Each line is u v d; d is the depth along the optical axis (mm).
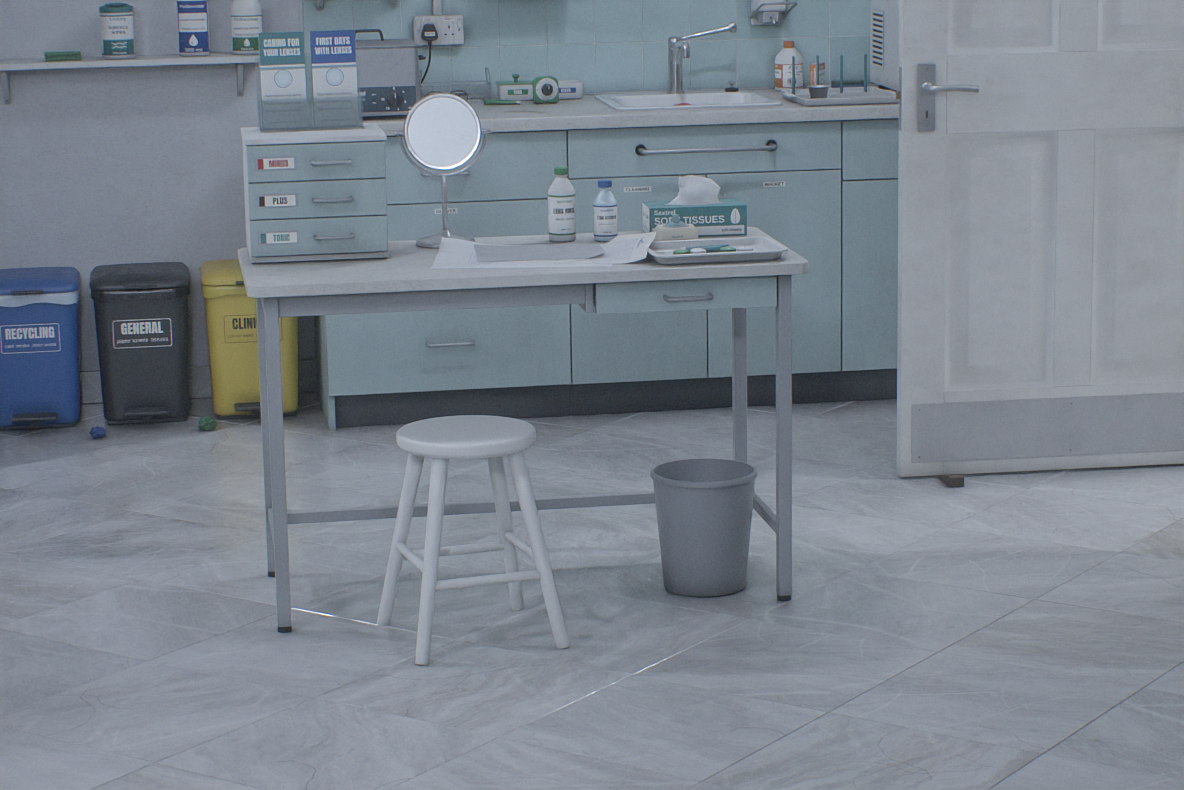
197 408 8103
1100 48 6925
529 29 8191
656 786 4866
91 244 8113
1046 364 7083
